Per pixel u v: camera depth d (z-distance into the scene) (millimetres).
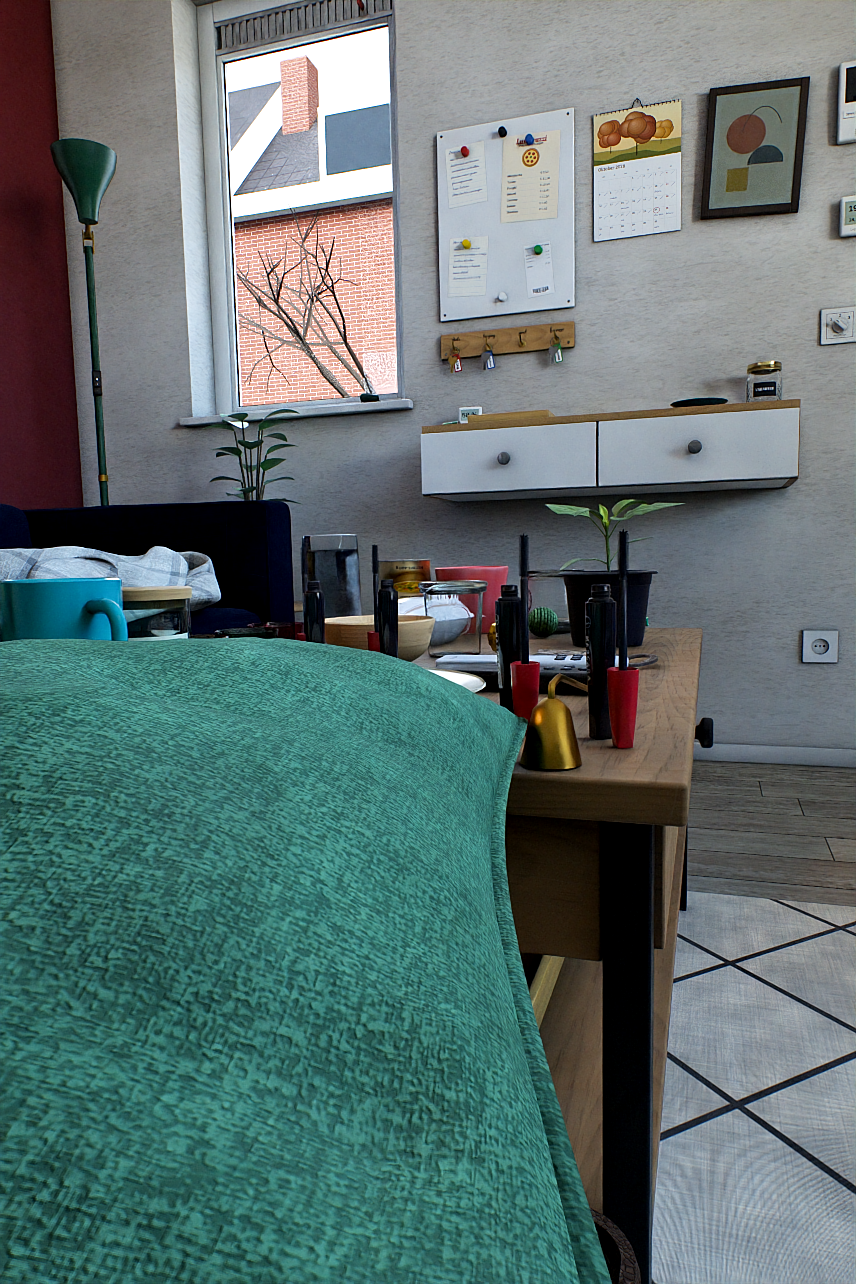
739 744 2182
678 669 807
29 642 234
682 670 800
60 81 2580
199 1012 105
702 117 2051
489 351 2242
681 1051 910
